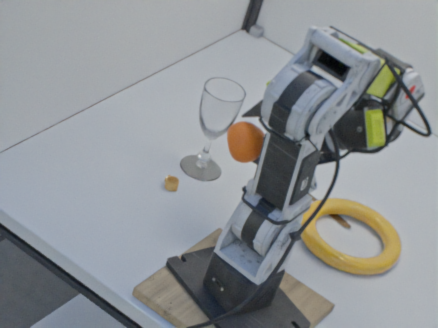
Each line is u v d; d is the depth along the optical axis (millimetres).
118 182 1734
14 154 1734
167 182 1736
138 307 1536
